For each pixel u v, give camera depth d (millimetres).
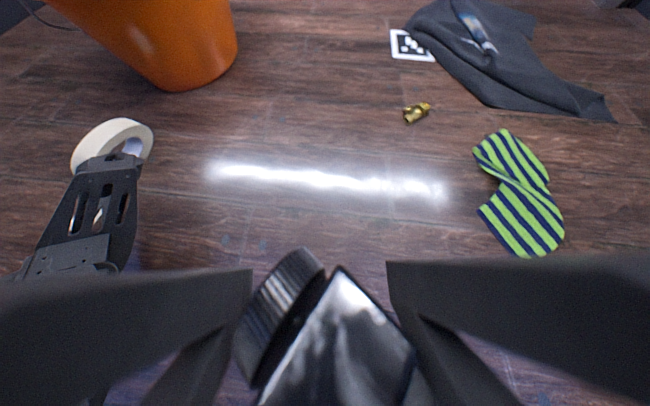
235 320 62
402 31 564
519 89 435
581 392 223
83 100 447
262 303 54
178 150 381
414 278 59
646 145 376
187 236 306
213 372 51
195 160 370
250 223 315
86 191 211
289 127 405
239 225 314
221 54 447
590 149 373
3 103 445
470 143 382
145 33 322
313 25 583
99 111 431
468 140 386
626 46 521
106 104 440
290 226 312
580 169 354
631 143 379
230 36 462
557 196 331
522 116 413
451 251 293
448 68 475
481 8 615
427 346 53
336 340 52
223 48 446
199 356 51
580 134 390
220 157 373
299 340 52
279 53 521
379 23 585
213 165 365
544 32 555
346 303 57
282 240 302
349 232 307
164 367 236
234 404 221
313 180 349
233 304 61
